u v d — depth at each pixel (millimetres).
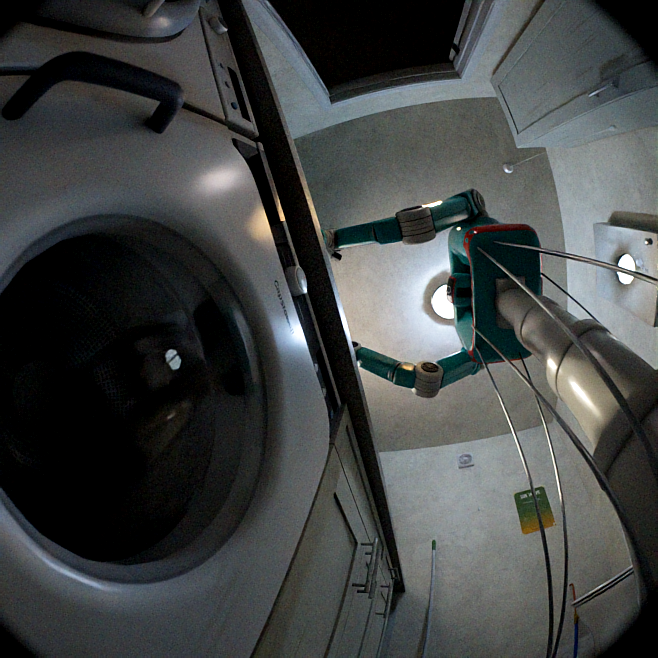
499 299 610
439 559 1314
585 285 1256
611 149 540
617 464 126
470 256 628
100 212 120
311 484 304
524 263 572
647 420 104
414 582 1211
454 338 1970
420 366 790
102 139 104
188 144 187
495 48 581
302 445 302
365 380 2323
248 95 424
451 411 2213
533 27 273
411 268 1871
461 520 1548
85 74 52
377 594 657
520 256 570
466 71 865
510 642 444
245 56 379
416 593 1121
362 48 1322
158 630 66
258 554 178
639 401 122
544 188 1320
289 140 461
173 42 190
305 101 1169
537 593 674
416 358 2120
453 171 1515
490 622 673
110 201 122
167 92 109
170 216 174
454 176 1527
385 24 1148
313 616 289
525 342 452
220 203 228
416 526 1662
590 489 1062
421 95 1235
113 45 106
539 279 576
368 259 1933
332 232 781
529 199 1401
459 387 2107
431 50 1182
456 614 849
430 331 2005
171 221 178
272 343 287
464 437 2279
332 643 293
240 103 364
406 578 1263
